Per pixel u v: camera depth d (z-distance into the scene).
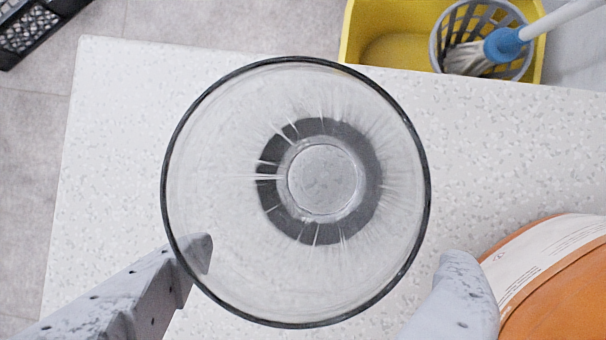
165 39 1.144
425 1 0.918
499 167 0.206
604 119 0.201
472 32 0.893
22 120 1.182
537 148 0.204
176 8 1.142
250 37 1.120
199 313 0.220
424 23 1.014
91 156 0.227
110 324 0.074
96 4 1.166
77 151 0.228
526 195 0.204
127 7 1.156
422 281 0.209
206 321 0.219
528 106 0.205
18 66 1.186
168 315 0.096
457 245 0.207
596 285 0.124
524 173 0.205
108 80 0.227
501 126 0.206
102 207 0.226
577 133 0.203
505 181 0.205
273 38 1.114
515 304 0.144
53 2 1.093
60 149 1.169
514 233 0.197
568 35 0.809
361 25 0.965
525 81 0.829
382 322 0.210
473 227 0.207
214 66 0.221
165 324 0.094
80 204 0.227
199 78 0.222
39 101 1.178
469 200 0.207
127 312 0.078
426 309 0.076
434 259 0.208
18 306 1.172
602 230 0.151
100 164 0.227
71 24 1.172
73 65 1.169
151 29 1.148
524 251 0.172
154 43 0.226
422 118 0.210
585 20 0.755
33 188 1.175
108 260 0.225
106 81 0.227
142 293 0.083
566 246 0.154
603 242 0.141
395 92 0.212
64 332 0.072
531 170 0.204
